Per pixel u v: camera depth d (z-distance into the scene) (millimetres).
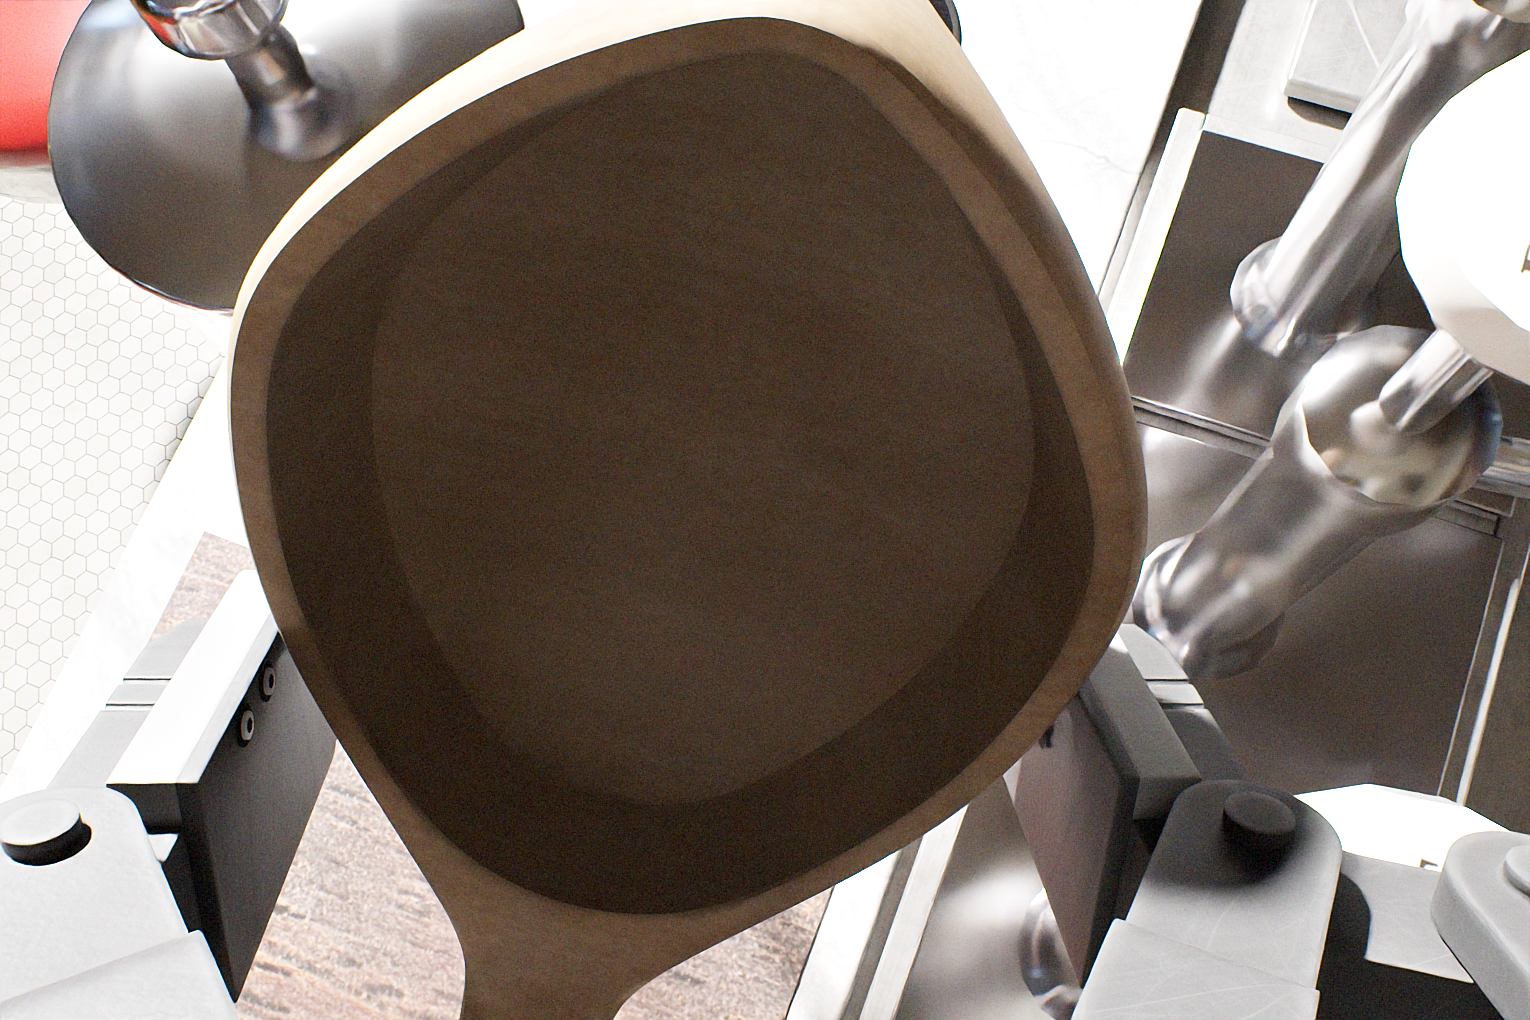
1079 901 114
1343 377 258
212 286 231
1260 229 453
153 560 478
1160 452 434
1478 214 180
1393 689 407
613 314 110
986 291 101
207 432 490
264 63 229
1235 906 89
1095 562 103
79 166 240
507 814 132
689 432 117
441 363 114
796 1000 417
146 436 1520
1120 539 102
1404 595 414
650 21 79
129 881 87
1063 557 109
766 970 419
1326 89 496
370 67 234
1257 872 93
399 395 116
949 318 104
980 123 82
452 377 115
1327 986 94
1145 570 420
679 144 99
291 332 102
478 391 116
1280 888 91
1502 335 179
